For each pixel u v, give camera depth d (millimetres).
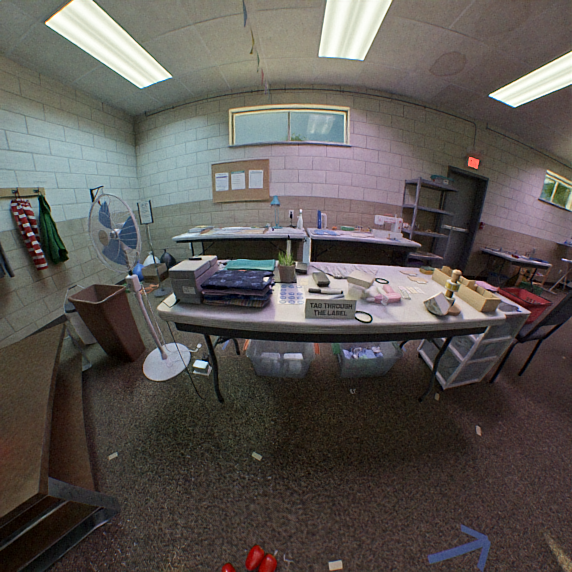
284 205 2540
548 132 1046
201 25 778
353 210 2476
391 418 779
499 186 1876
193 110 1931
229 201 2560
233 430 768
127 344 1050
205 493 473
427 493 408
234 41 999
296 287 726
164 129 2053
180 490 465
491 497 307
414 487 444
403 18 627
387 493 450
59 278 1347
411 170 2091
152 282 2521
